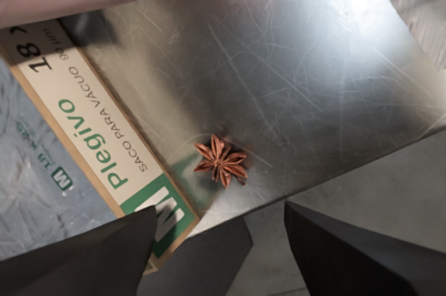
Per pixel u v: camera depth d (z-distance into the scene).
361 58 0.134
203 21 0.158
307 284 0.108
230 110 0.171
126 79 0.194
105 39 0.189
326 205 1.125
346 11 0.130
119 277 0.098
